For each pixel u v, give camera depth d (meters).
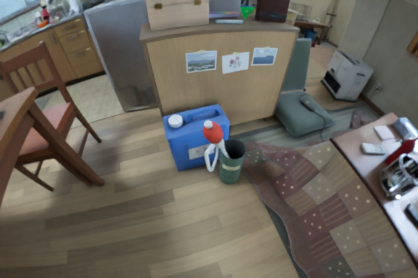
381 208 0.491
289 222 0.805
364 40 1.346
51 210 0.797
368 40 1.302
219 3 1.341
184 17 0.640
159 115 1.343
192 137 0.822
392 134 0.735
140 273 0.653
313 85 1.708
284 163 0.951
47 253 0.631
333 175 0.715
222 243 0.766
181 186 0.961
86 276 0.603
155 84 0.754
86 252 0.681
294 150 0.898
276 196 0.901
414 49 0.855
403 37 0.936
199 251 0.740
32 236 0.670
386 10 0.972
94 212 0.827
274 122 1.305
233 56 0.775
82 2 1.416
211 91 0.900
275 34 0.739
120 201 0.884
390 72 1.188
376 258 0.480
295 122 1.145
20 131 0.388
